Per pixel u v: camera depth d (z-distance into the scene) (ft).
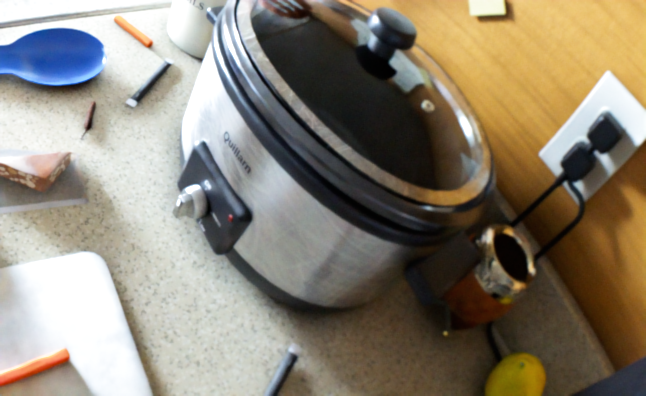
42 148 1.660
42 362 1.074
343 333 1.172
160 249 1.393
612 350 0.661
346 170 0.890
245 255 1.224
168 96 1.887
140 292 1.288
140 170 1.612
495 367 0.931
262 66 1.102
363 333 1.166
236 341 1.175
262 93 1.057
